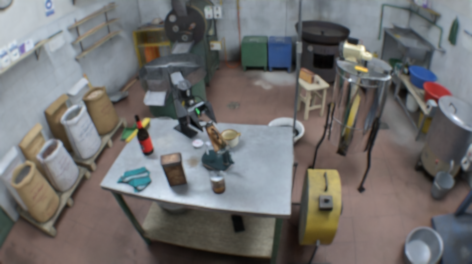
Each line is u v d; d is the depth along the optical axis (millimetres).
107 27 3515
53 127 2315
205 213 1869
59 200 1955
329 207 1335
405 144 2589
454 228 1462
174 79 1358
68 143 2516
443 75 2668
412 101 3031
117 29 3797
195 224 1783
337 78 1829
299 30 1290
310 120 3101
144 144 1482
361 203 2024
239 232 1718
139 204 2143
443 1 2389
